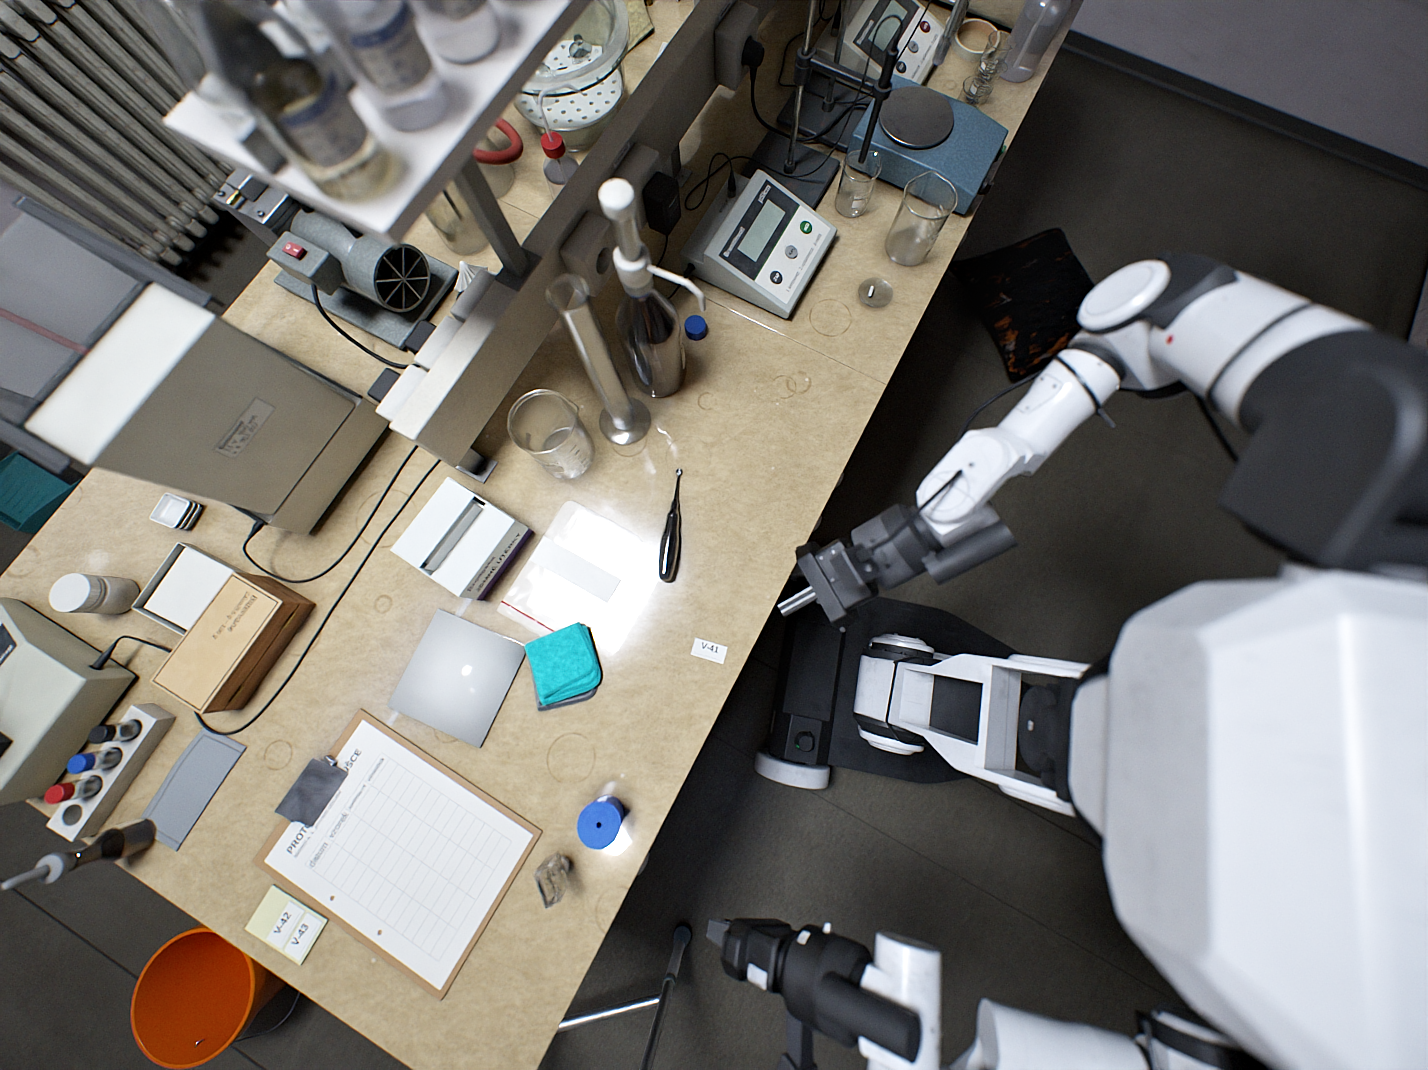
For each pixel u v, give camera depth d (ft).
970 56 3.302
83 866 4.655
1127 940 4.564
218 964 4.191
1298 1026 0.809
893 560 1.984
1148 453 5.564
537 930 2.249
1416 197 6.305
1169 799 1.067
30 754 2.201
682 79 2.663
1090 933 4.575
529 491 2.683
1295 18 5.659
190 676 2.280
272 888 2.269
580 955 2.230
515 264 2.240
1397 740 0.824
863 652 3.172
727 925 2.168
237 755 2.394
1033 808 4.794
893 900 4.624
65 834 2.241
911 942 1.786
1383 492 0.927
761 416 2.781
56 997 4.436
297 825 2.326
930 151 2.903
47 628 2.443
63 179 4.484
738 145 3.172
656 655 2.506
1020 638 5.131
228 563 2.587
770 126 3.174
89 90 4.389
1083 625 5.162
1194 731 1.024
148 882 2.283
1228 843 0.922
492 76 1.408
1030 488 5.472
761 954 1.956
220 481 2.064
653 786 2.378
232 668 2.288
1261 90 6.266
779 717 4.377
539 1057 2.149
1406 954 0.761
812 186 3.045
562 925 2.254
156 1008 3.764
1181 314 1.527
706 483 2.697
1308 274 6.061
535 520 2.650
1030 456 1.817
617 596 2.567
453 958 2.215
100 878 4.635
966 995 4.468
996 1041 1.597
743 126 3.203
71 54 4.366
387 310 2.838
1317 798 0.854
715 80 2.946
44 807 2.347
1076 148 6.444
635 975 4.490
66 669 2.260
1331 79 5.919
